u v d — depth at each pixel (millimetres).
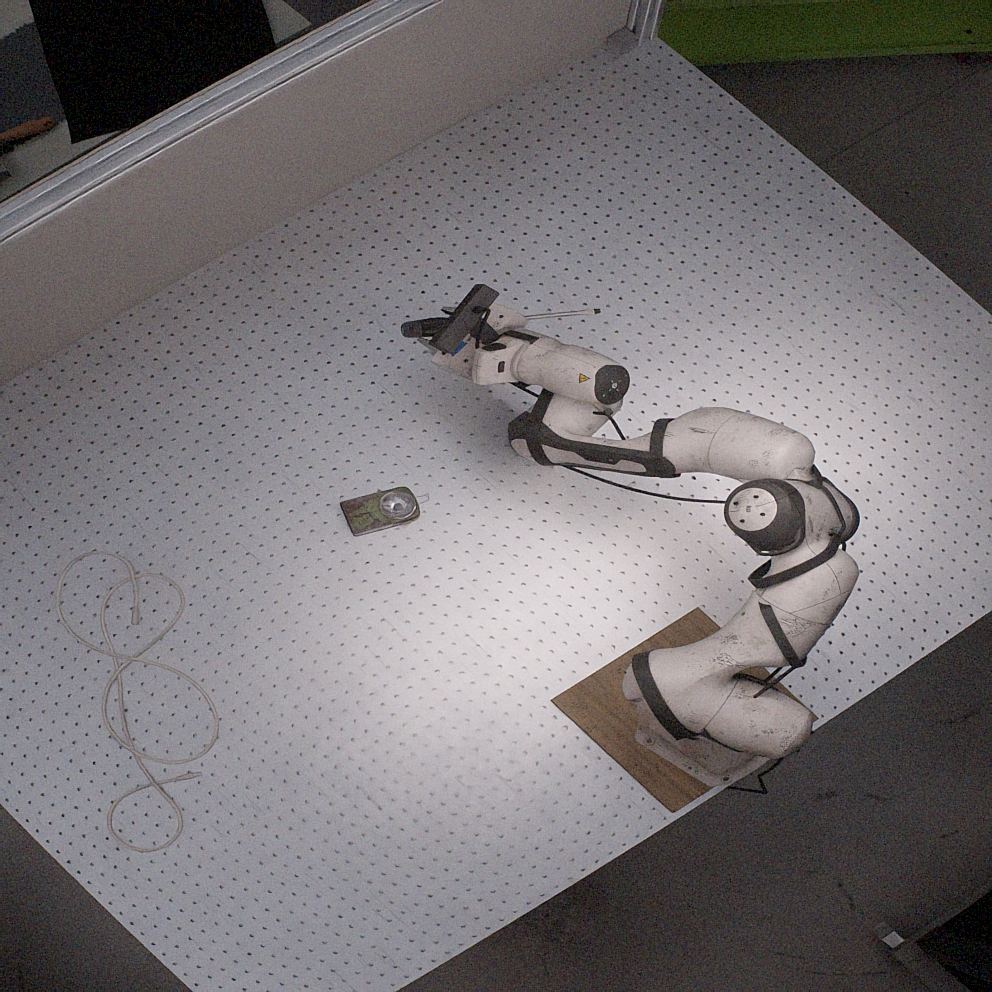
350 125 2507
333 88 2336
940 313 2708
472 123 2774
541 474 2631
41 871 3301
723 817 3355
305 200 2700
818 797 3367
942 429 2660
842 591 2112
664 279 2712
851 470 2641
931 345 2694
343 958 2446
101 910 3285
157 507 2608
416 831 2496
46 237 2233
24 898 3287
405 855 2486
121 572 2582
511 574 2605
